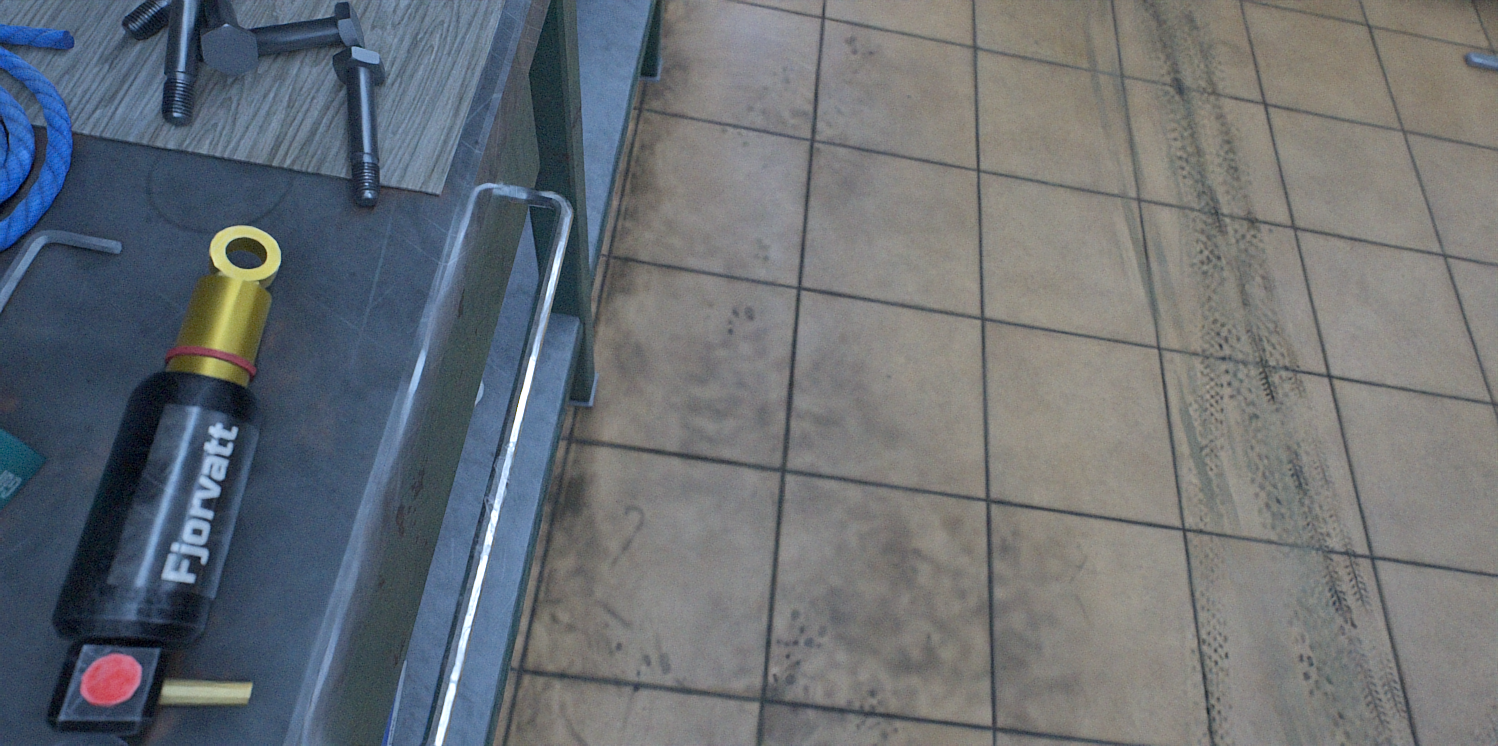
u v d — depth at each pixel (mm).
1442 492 1466
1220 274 1611
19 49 390
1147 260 1602
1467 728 1284
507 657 870
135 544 268
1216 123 1794
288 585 308
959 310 1486
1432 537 1423
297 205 378
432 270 373
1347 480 1448
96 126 378
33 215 351
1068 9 1888
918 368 1421
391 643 414
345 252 371
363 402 342
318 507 322
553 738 1096
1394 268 1684
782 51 1701
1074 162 1684
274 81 403
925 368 1423
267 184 380
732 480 1286
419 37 428
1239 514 1389
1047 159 1677
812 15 1762
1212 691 1251
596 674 1138
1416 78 1961
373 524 334
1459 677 1319
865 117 1655
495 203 482
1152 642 1271
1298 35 1967
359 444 335
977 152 1660
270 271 338
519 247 1069
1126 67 1831
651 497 1256
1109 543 1332
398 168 392
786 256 1483
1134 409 1448
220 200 373
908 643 1217
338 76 396
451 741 816
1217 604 1313
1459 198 1803
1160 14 1923
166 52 379
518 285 1045
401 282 369
